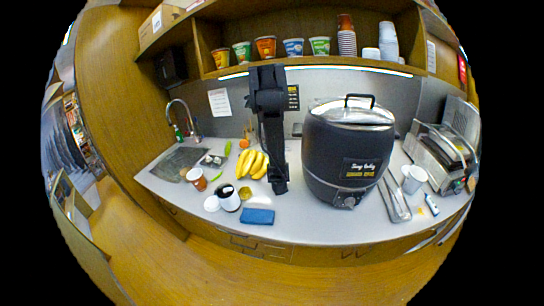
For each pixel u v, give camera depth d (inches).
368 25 14.82
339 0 12.77
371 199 13.98
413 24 6.77
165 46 24.31
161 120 36.11
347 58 13.92
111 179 79.14
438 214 5.50
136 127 27.57
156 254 31.73
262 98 10.87
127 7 12.97
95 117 15.51
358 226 11.41
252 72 10.86
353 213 13.23
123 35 16.84
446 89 10.27
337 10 15.60
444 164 7.62
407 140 18.37
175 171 37.22
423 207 8.35
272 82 11.66
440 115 14.28
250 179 22.91
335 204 13.17
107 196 58.20
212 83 31.97
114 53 16.54
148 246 34.09
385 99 20.93
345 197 12.20
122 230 37.20
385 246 12.02
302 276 26.11
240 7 16.63
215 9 15.51
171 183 23.55
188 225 33.43
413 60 10.89
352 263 19.36
